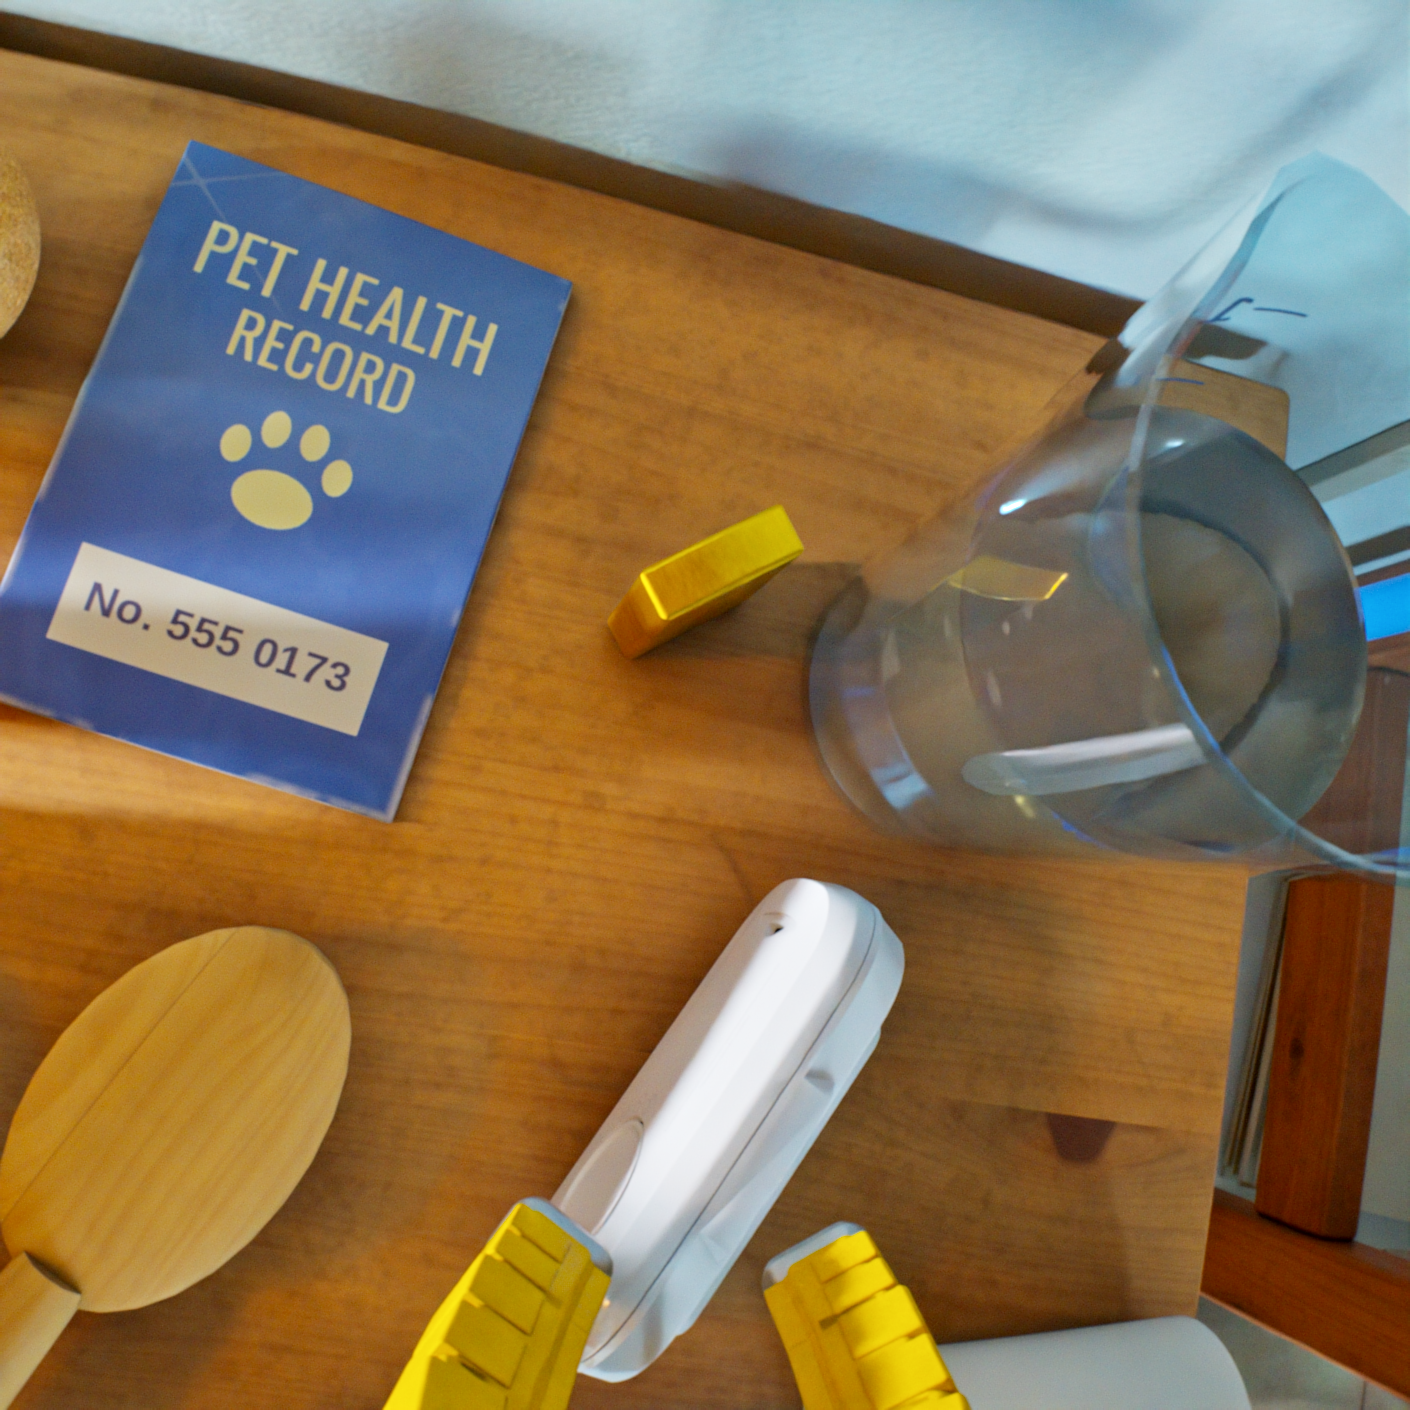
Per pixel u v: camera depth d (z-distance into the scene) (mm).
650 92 318
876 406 349
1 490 295
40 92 307
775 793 329
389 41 313
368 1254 293
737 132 329
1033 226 348
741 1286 311
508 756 314
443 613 309
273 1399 284
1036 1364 290
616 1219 253
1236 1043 656
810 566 339
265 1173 260
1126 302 379
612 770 320
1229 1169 643
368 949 301
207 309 305
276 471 304
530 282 324
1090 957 343
